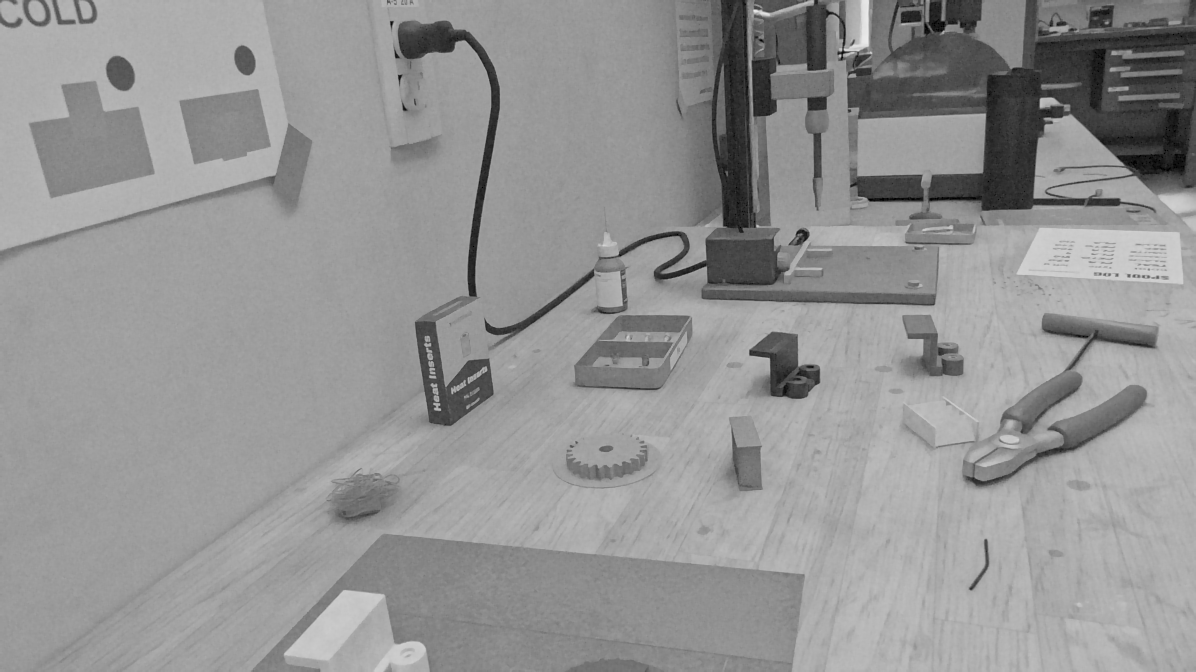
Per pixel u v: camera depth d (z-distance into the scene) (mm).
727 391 655
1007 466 495
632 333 795
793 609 405
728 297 872
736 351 734
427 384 635
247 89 525
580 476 545
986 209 1343
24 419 406
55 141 414
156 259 471
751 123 892
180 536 493
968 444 544
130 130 452
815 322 787
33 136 404
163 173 472
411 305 698
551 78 926
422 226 709
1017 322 743
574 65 981
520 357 765
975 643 374
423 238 711
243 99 523
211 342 509
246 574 474
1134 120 5610
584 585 437
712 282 889
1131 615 383
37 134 406
